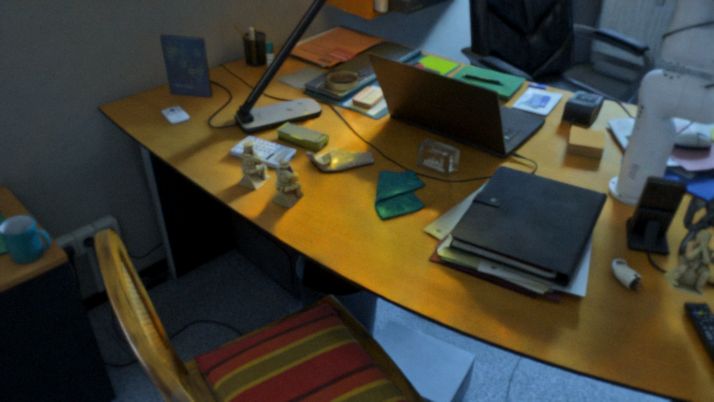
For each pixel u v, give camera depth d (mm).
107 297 2282
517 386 1981
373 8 2238
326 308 1597
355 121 1849
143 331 993
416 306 1234
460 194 1545
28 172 1893
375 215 1476
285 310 2251
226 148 1725
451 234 1312
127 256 1277
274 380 1389
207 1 2064
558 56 2651
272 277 2374
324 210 1492
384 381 1404
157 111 1902
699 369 1108
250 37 2120
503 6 2459
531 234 1305
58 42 1791
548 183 1459
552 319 1205
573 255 1252
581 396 1950
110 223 2121
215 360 1456
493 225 1332
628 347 1149
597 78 3835
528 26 2562
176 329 2178
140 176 2173
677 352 1139
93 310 2253
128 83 1994
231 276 2397
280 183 1480
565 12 2598
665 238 1385
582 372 1104
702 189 1549
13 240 1499
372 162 1650
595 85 3755
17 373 1626
